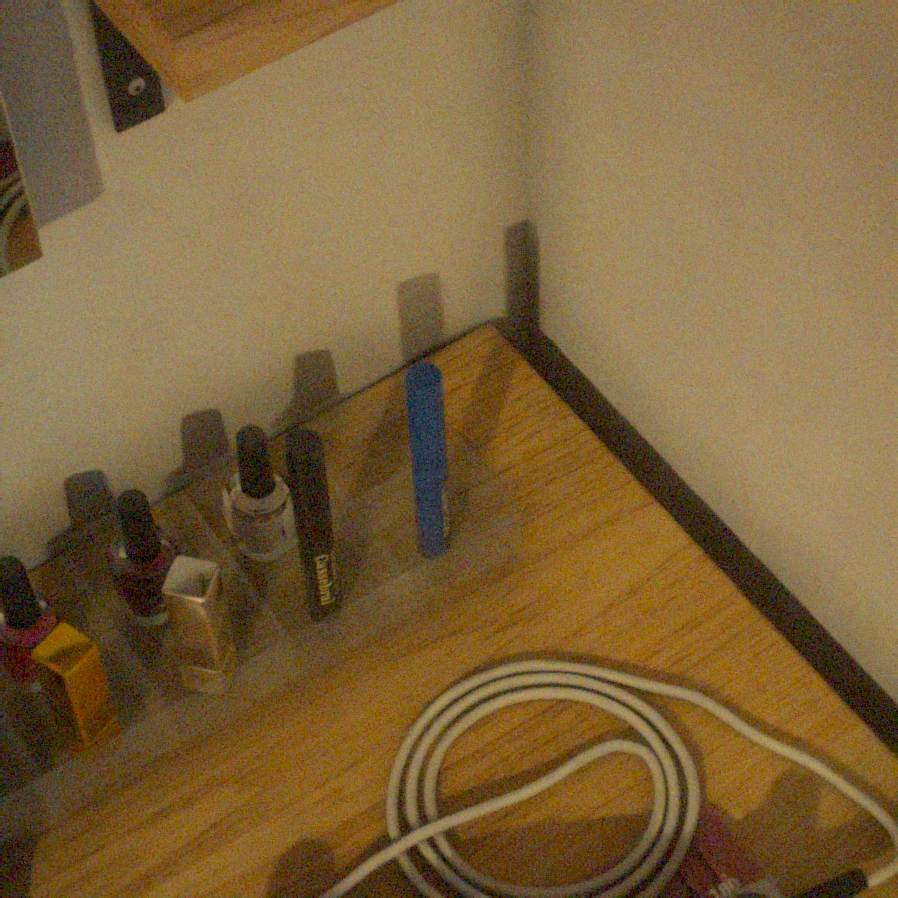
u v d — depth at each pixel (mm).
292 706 957
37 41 805
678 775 931
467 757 939
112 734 933
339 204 969
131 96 841
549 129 993
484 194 1027
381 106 942
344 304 1019
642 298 994
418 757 934
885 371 844
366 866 899
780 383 921
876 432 872
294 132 920
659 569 996
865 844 909
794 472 948
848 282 837
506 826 919
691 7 839
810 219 838
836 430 899
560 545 1006
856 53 760
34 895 905
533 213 1051
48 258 884
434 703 951
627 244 981
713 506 1035
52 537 1006
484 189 1024
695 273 939
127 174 878
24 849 918
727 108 852
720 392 972
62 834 922
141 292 930
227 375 1003
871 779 927
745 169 862
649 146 920
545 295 1085
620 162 949
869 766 931
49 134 839
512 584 994
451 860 904
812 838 911
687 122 883
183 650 933
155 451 1009
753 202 869
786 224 855
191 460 1029
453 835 917
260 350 1005
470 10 935
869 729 943
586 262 1026
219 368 996
